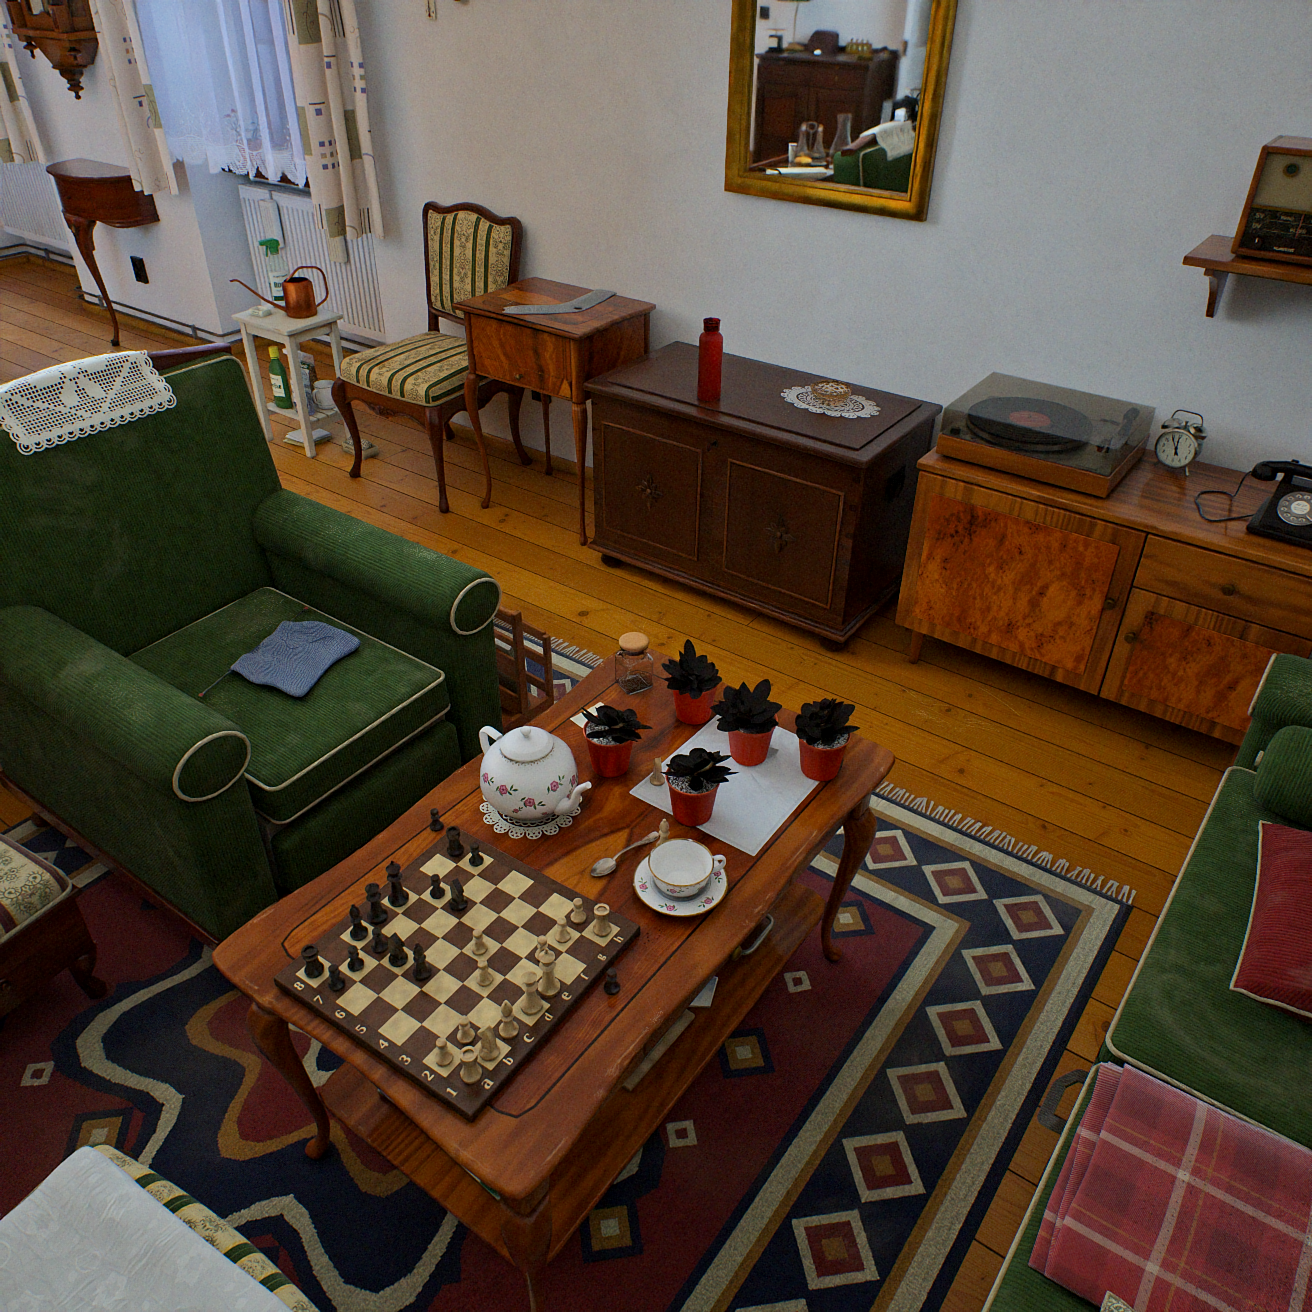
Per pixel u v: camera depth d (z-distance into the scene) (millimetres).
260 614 2374
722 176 3128
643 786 1804
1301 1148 1356
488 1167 1255
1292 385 2501
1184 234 2491
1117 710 2853
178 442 2278
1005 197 2687
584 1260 1674
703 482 3047
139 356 2232
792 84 2873
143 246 5092
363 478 4000
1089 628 2592
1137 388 2709
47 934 1912
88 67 4707
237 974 1480
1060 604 2608
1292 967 1479
